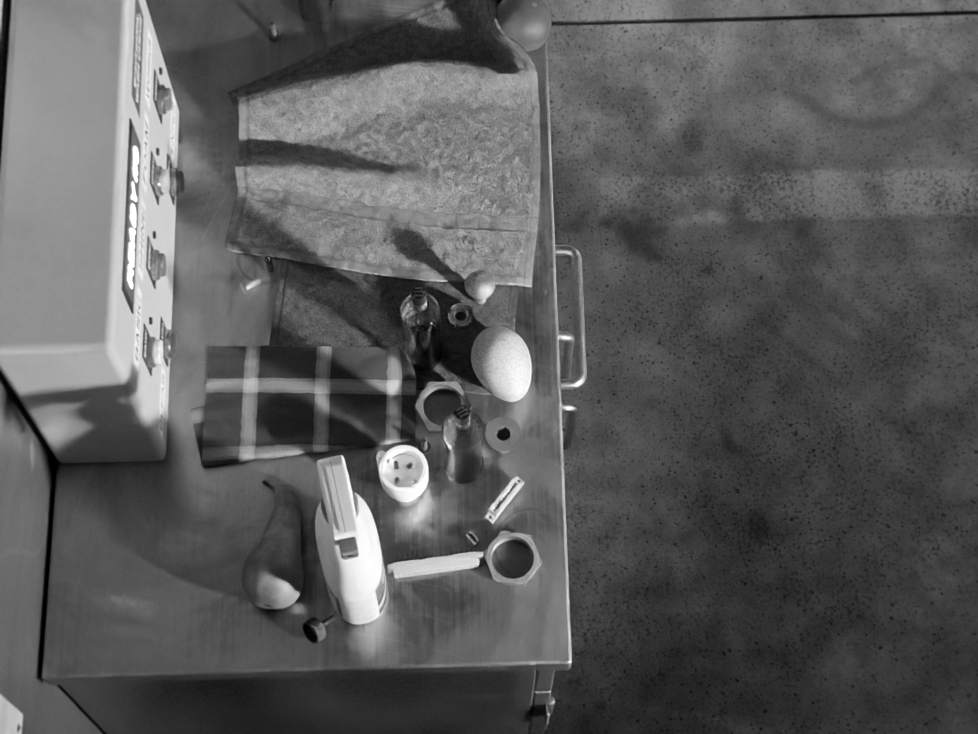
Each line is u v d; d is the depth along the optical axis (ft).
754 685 9.018
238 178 6.534
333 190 6.533
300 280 6.447
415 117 6.665
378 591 5.775
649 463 9.418
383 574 5.808
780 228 9.899
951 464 9.433
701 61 10.259
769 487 9.379
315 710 6.738
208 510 6.160
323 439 6.234
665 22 10.365
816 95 10.188
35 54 5.641
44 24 5.678
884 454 9.448
